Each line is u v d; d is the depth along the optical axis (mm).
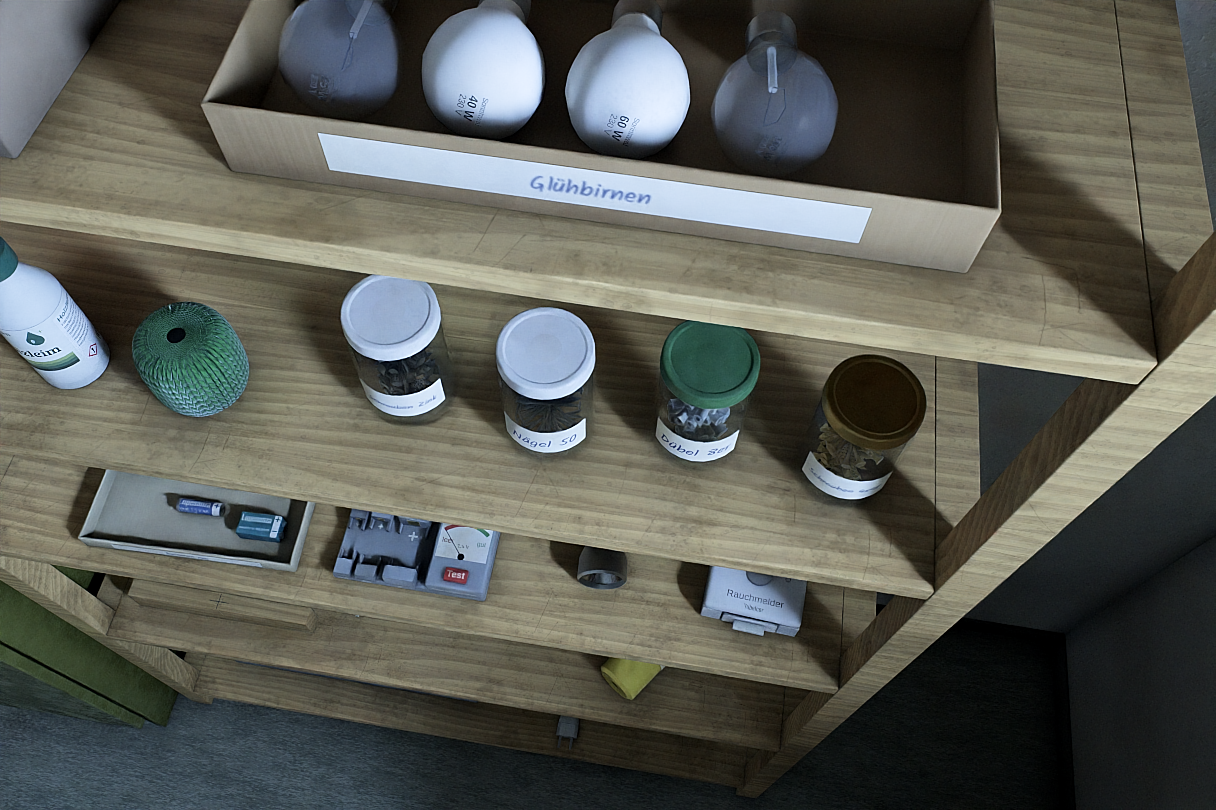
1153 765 1453
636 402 813
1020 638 1861
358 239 477
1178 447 1199
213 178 493
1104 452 527
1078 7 564
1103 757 1605
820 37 544
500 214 485
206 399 769
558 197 472
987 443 1263
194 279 862
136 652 1478
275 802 1703
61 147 500
